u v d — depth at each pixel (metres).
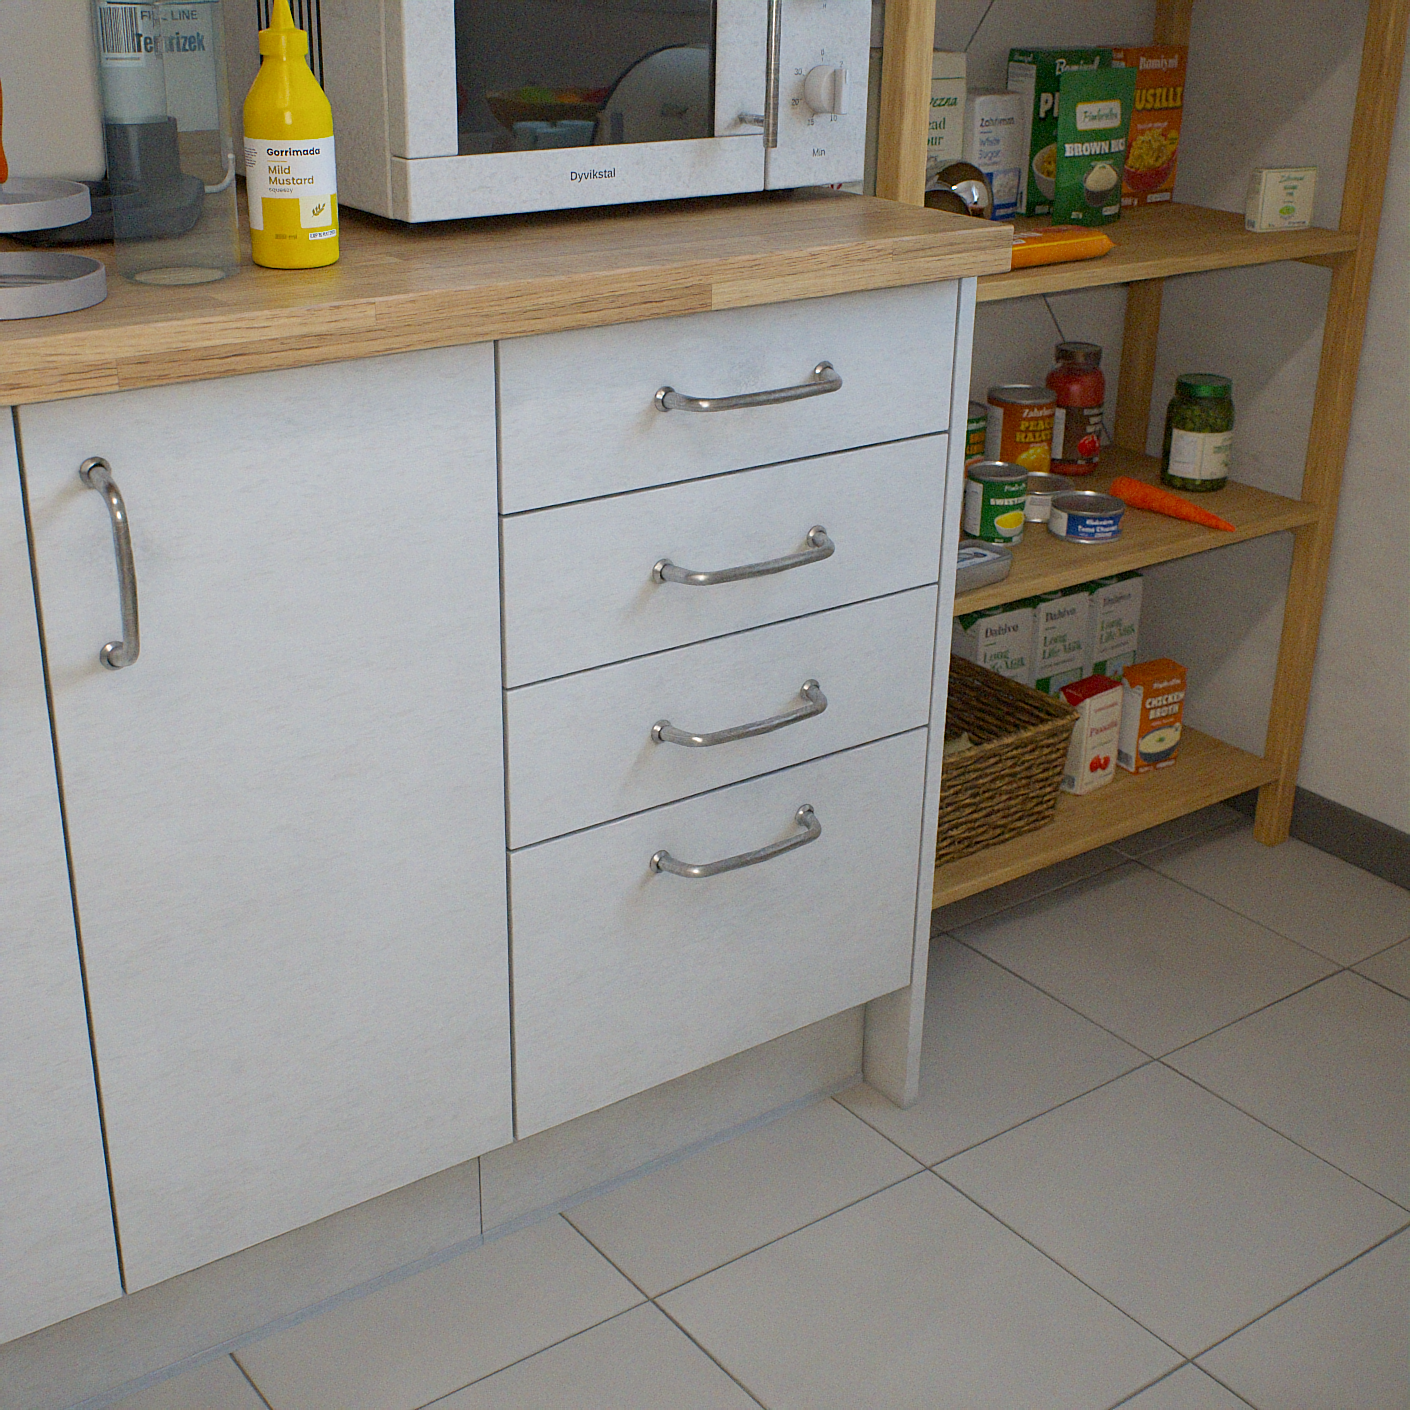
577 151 1.545
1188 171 2.493
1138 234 2.196
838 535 1.667
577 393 1.458
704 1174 1.884
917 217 1.642
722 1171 1.889
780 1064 1.948
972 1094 2.017
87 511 1.258
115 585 1.286
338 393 1.339
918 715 1.804
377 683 1.436
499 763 1.528
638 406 1.496
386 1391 1.604
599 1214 1.824
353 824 1.464
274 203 1.351
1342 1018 2.166
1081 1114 1.987
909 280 1.567
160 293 1.289
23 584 1.248
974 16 2.254
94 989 1.376
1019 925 2.349
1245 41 2.379
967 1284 1.742
